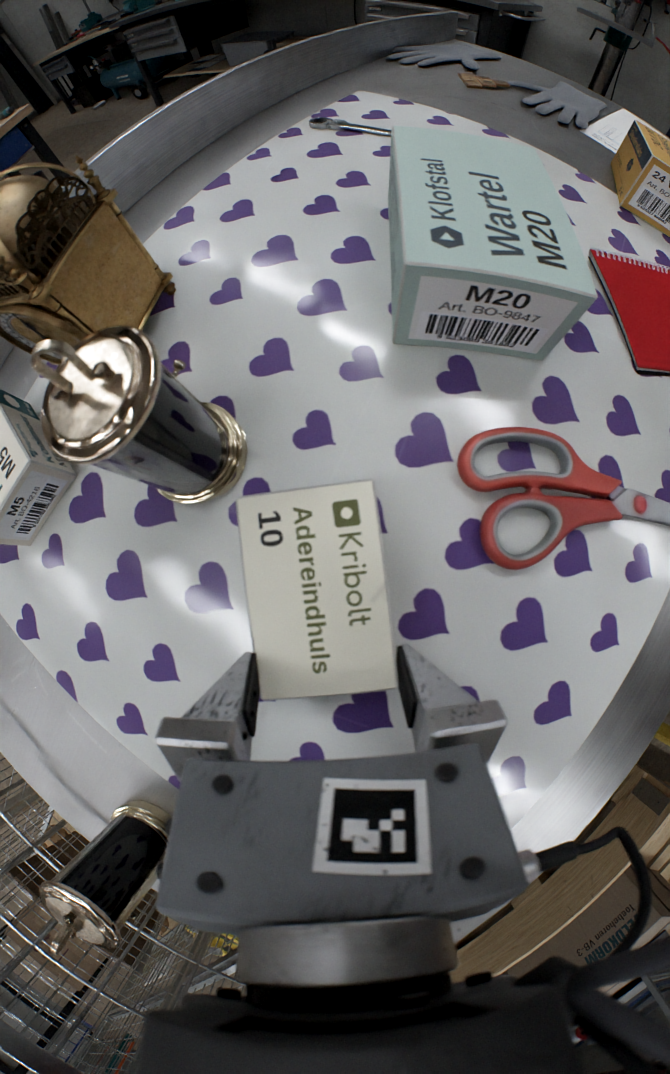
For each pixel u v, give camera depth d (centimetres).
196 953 54.5
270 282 21.2
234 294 21.3
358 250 21.0
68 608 20.5
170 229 22.3
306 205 21.6
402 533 19.5
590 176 20.7
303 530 15.8
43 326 14.8
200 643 19.8
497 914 88.4
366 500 15.7
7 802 62.3
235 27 81.1
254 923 5.4
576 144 21.2
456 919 6.7
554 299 13.8
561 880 74.5
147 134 17.8
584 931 58.7
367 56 22.9
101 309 16.2
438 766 9.2
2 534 17.9
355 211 21.3
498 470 19.4
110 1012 41.2
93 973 55.0
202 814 8.0
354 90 23.3
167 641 20.0
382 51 22.9
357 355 20.4
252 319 21.0
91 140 137.2
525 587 18.9
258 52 94.4
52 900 9.4
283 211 21.7
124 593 20.3
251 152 22.7
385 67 23.8
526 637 18.7
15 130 40.9
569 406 19.4
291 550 15.8
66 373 10.7
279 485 20.1
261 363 20.7
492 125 21.8
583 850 7.1
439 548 19.4
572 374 19.5
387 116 22.3
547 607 18.7
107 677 20.1
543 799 17.9
